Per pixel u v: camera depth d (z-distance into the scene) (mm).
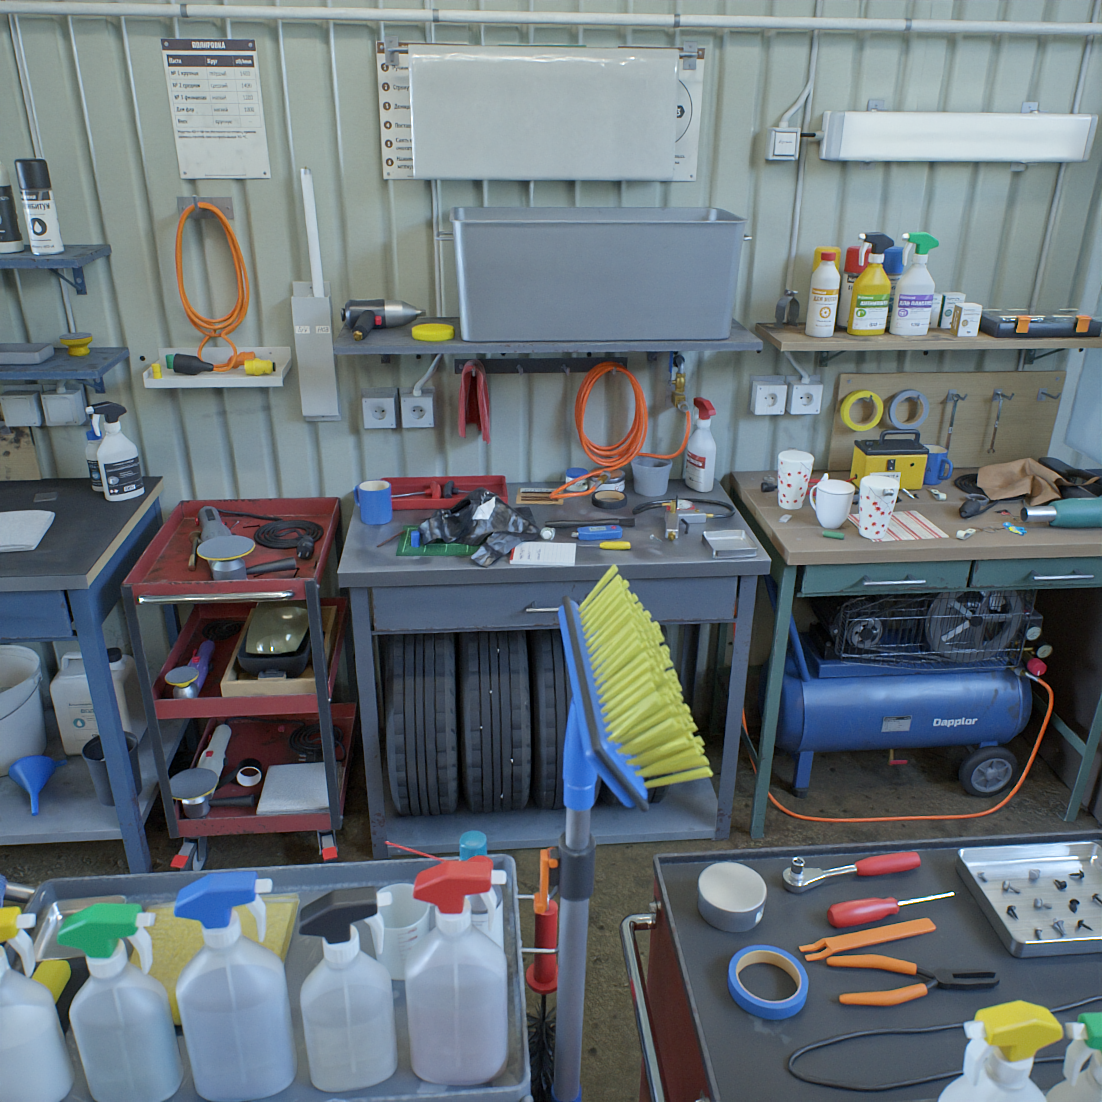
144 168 2314
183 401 2547
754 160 2437
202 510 2506
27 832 2395
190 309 2398
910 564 2340
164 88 2243
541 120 2250
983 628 2693
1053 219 2557
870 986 1193
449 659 2432
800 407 2654
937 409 2727
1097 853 1384
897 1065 1095
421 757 2381
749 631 2387
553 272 2189
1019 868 1376
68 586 2093
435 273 2477
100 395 2521
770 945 1250
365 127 2315
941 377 2689
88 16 2171
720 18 2241
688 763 791
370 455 2654
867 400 2627
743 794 2838
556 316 2235
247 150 2309
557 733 2403
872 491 2279
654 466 2694
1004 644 2653
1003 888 1336
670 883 1347
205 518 2458
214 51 2218
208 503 2608
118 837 2418
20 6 2108
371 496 2398
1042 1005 1171
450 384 2592
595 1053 2060
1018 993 1186
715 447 2628
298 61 2245
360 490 2405
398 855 2593
